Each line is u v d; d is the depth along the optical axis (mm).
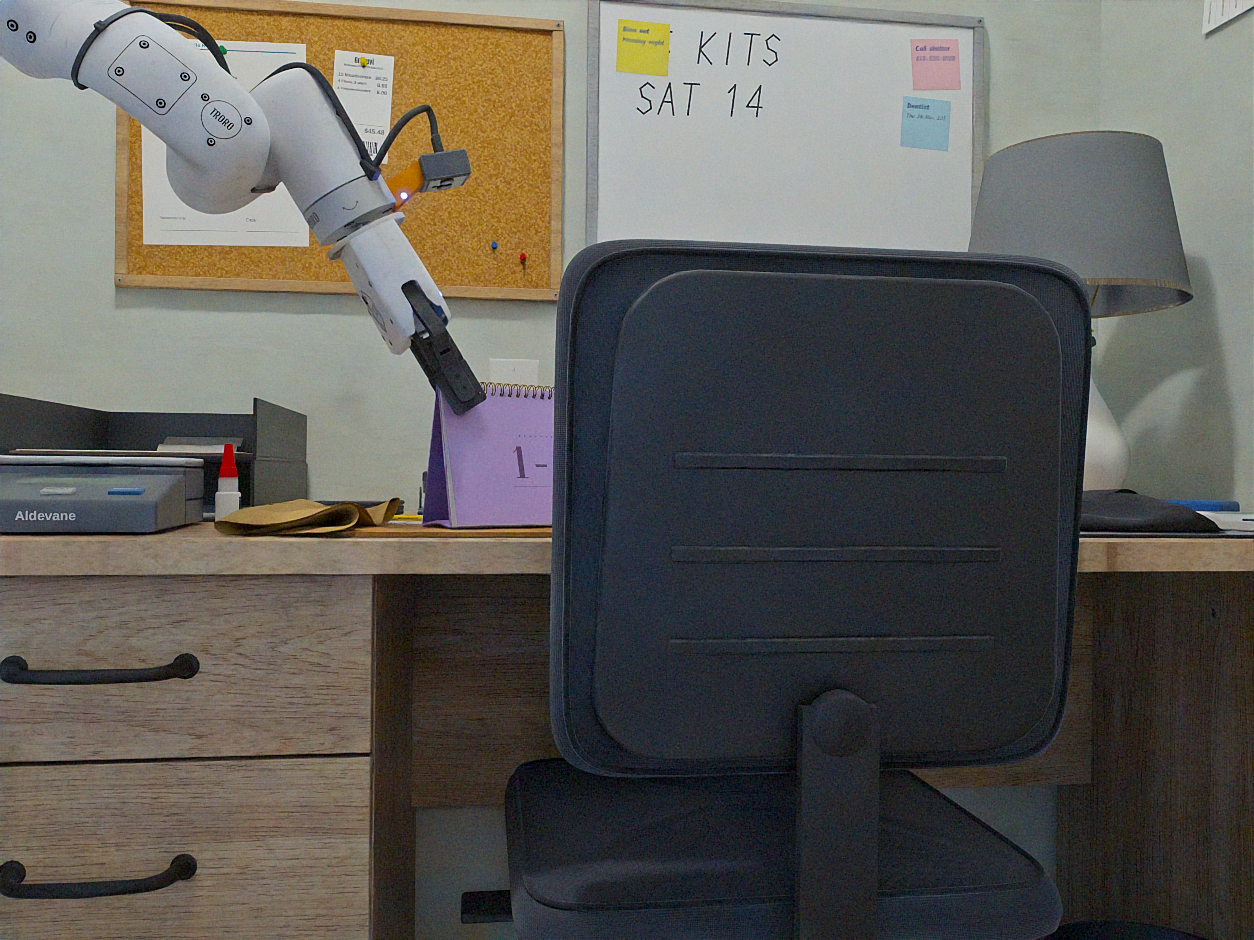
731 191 1513
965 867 903
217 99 772
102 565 800
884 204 1546
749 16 1517
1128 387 1530
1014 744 842
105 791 819
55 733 814
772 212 1522
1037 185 1251
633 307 746
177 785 826
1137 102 1515
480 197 1462
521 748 1362
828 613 789
